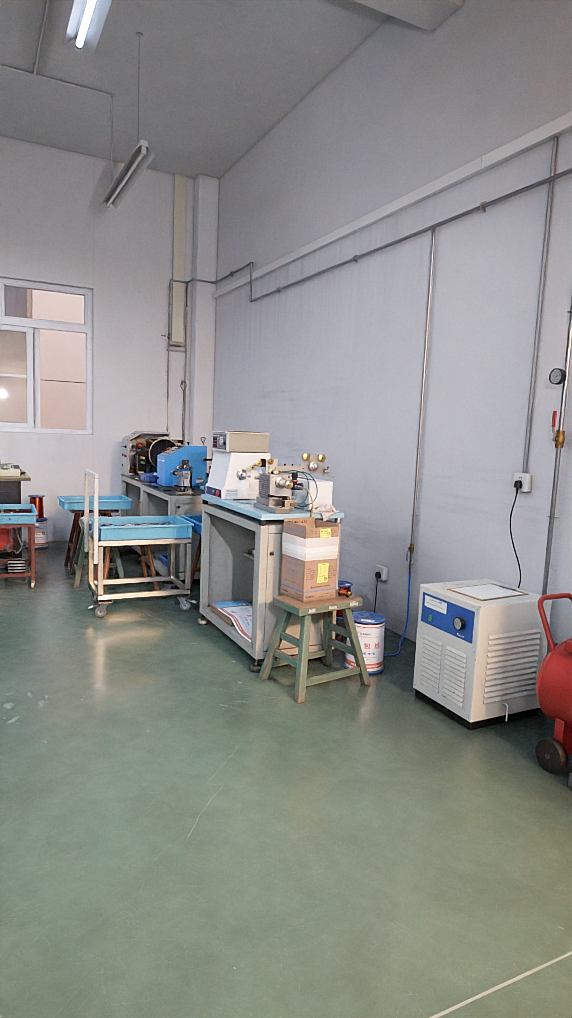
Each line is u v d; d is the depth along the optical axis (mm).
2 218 5936
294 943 1552
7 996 1376
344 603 3084
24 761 2322
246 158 5978
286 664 3395
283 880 1767
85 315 6435
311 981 1447
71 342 7926
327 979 1454
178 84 4829
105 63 4589
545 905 1715
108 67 4639
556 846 1967
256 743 2529
